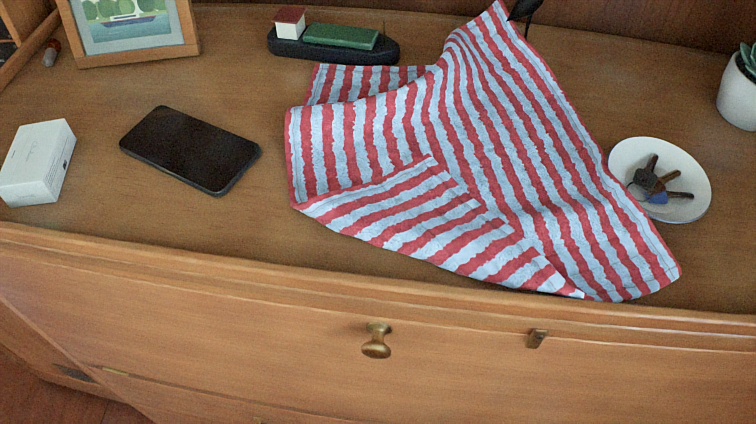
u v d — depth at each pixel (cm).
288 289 42.8
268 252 44.8
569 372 51.1
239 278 42.5
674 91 58.1
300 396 71.1
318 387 66.2
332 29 59.8
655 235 42.9
